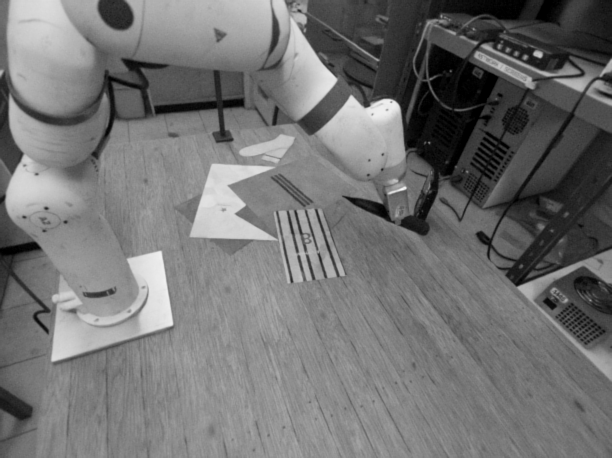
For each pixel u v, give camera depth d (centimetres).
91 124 39.9
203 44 30.3
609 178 69.3
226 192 93.0
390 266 79.7
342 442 52.3
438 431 54.8
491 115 109.0
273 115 261.2
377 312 70.1
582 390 62.3
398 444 52.9
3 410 114.4
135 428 51.0
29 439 118.7
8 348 140.3
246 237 81.5
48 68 33.1
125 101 273.9
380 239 86.0
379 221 91.0
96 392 54.0
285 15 31.7
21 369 135.0
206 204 88.6
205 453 49.6
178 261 74.5
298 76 41.3
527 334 69.8
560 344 68.9
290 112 45.2
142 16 27.4
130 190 90.0
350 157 47.1
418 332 67.6
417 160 141.5
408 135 159.1
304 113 44.2
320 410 55.4
